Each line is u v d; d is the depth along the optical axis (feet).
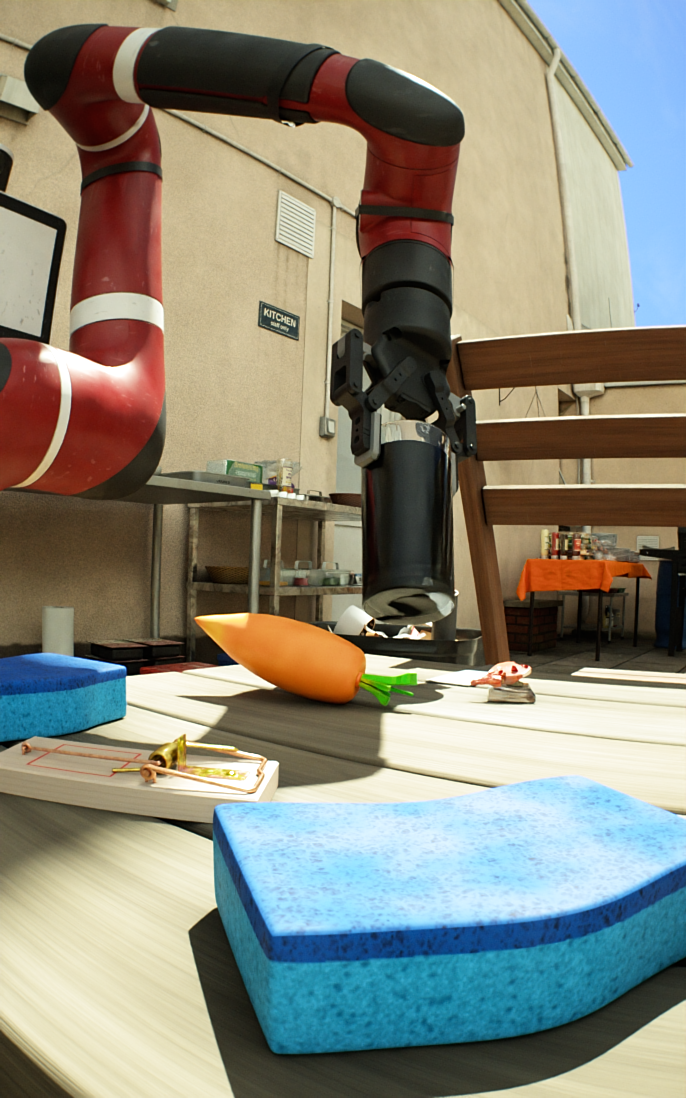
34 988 0.362
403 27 14.542
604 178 28.871
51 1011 0.341
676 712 1.301
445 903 0.359
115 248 2.337
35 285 2.250
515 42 20.875
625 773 0.903
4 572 7.706
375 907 0.355
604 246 27.600
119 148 2.413
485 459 2.664
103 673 1.119
